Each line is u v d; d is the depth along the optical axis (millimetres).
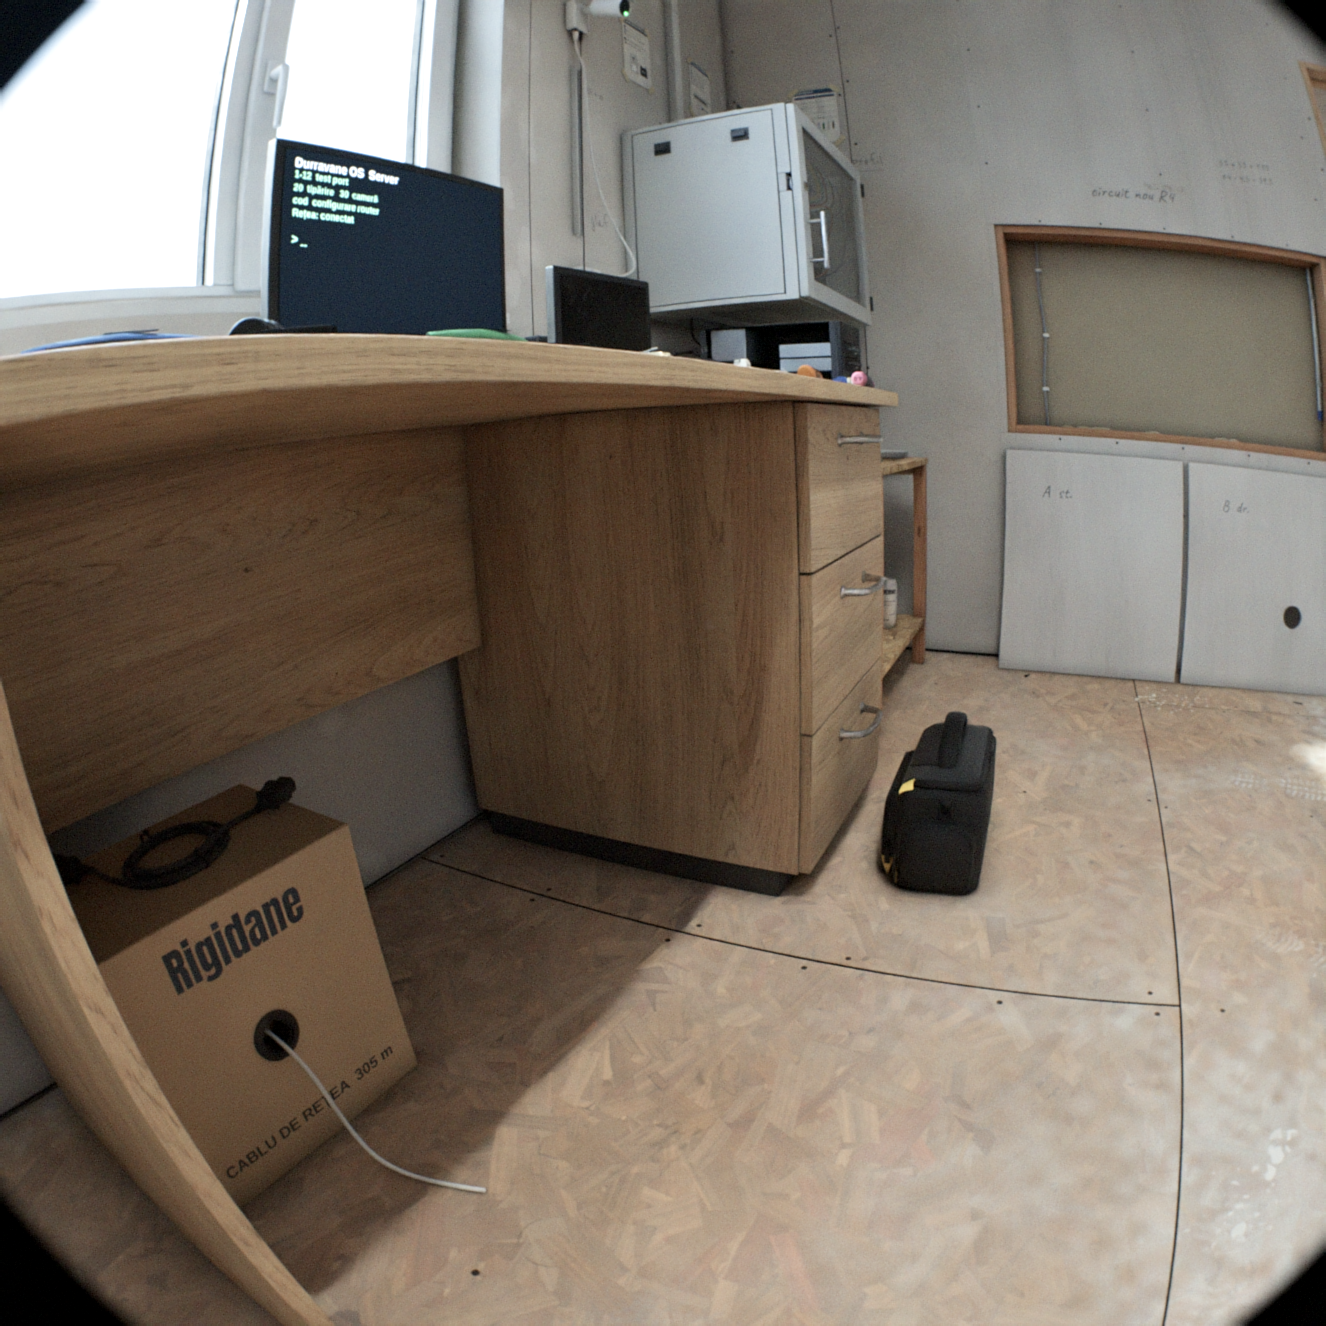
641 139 1675
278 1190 604
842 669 1215
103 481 684
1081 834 1284
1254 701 1799
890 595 2150
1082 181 1825
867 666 1365
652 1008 956
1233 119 1509
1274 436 1875
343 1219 584
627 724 1232
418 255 932
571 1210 632
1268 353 1811
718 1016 935
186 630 811
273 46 890
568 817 1337
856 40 1963
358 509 1049
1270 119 1440
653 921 1153
